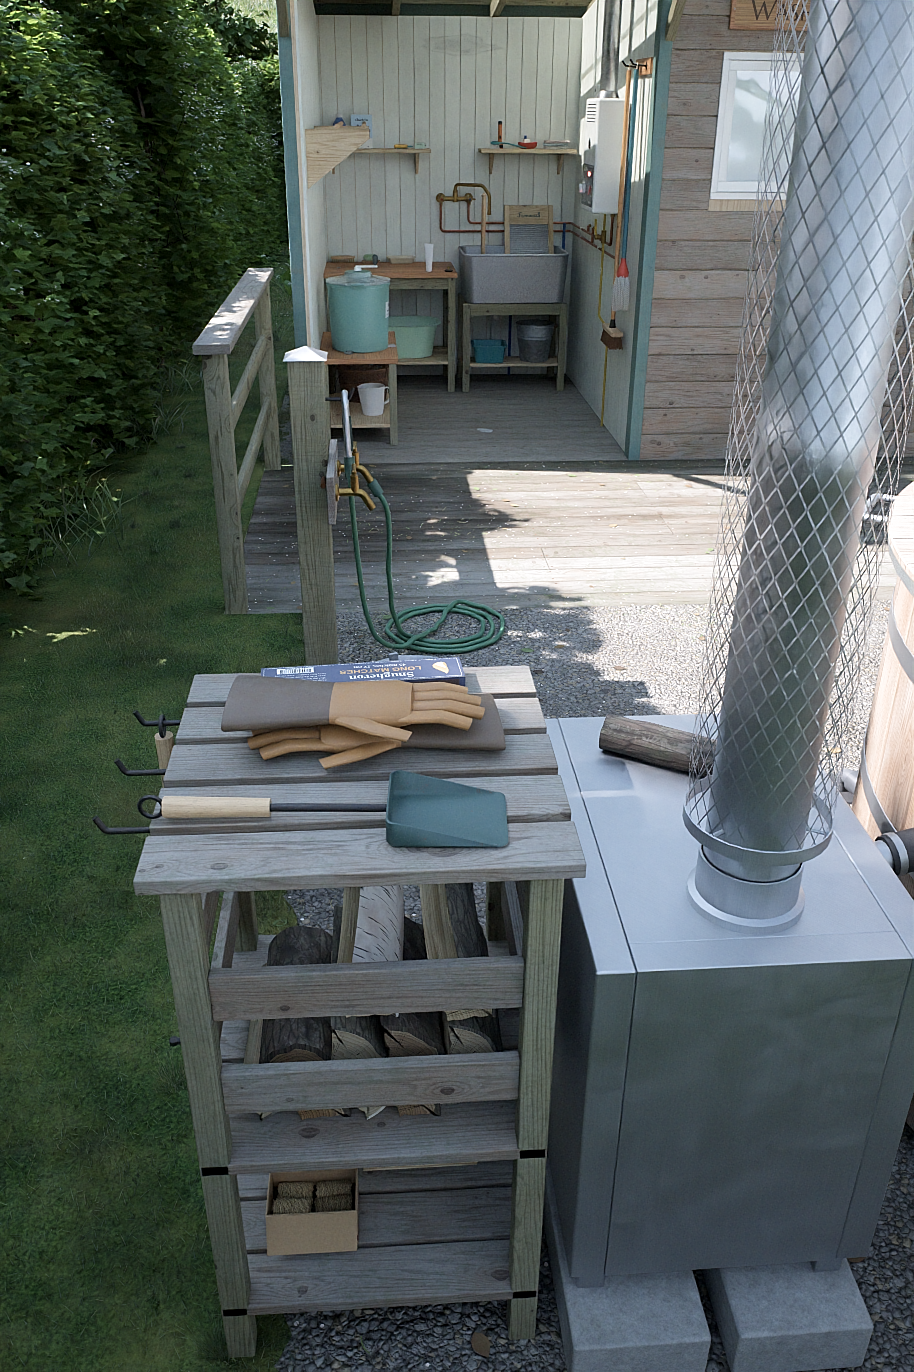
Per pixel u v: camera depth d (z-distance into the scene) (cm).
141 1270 177.2
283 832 129.9
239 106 1044.9
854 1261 179.1
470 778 140.6
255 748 144.6
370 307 587.6
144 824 287.7
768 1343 159.2
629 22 557.7
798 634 118.2
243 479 429.8
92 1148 198.0
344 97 686.7
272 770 142.0
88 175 540.4
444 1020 154.2
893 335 109.5
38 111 467.3
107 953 243.9
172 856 125.6
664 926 140.0
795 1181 152.3
